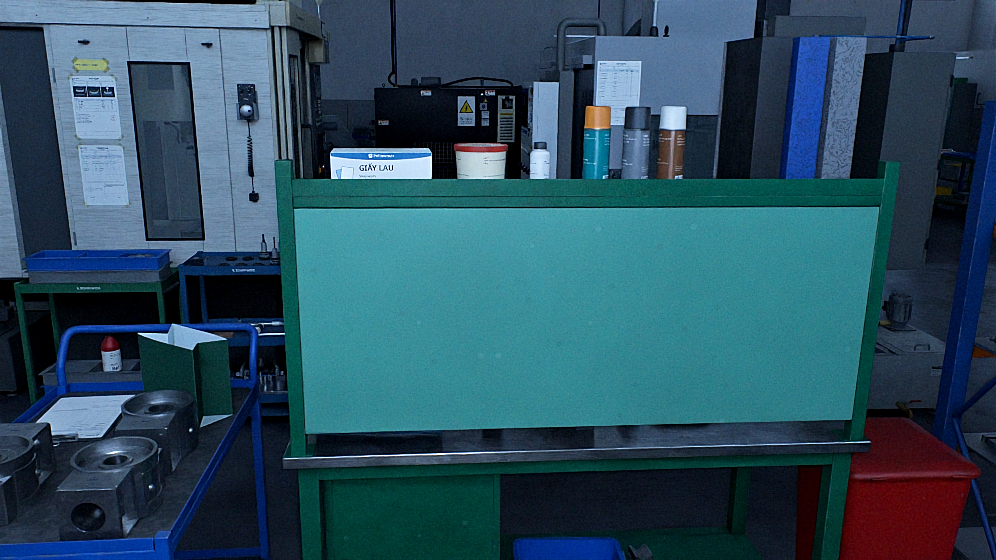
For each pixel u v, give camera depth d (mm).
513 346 1900
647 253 1871
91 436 2131
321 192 1768
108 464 1778
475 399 1925
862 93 4531
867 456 2445
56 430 2165
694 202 1848
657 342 1929
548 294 1875
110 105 3855
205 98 3884
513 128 10419
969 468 2393
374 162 1845
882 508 2411
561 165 3767
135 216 3995
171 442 1996
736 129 1947
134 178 3949
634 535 2776
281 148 4020
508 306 1874
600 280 1878
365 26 16861
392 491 2055
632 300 1897
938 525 2447
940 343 4374
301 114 4342
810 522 2670
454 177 11105
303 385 1879
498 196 1806
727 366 1961
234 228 4061
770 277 1913
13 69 3847
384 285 1836
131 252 3933
